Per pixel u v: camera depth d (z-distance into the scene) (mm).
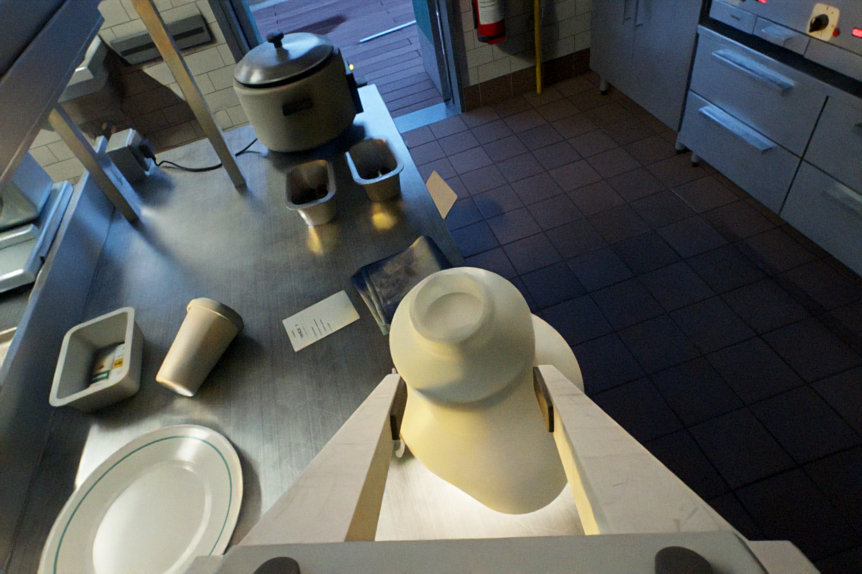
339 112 1211
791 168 1725
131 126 2615
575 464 126
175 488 697
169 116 2631
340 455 132
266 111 1156
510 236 2240
